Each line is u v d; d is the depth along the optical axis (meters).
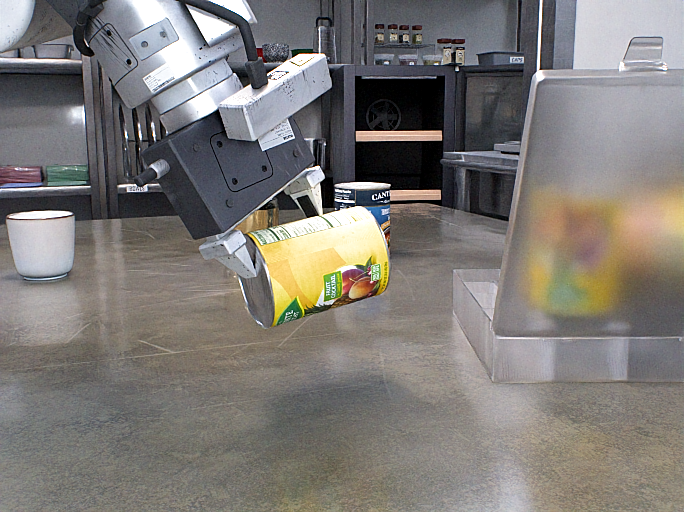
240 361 0.664
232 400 0.572
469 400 0.569
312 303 0.556
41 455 0.481
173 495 0.429
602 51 1.466
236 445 0.494
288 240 0.549
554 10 1.418
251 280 0.570
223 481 0.445
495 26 4.339
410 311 0.830
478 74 2.872
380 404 0.563
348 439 0.502
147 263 1.113
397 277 1.005
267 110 0.476
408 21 4.156
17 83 3.556
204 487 0.438
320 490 0.434
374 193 1.098
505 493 0.429
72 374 0.633
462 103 2.904
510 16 4.358
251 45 0.466
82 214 3.760
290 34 3.949
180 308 0.849
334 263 0.553
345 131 2.911
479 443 0.495
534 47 1.487
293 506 0.416
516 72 2.824
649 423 0.525
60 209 3.721
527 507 0.413
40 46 3.123
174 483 0.443
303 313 0.561
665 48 1.515
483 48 4.338
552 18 1.425
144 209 3.857
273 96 0.478
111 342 0.722
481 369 0.639
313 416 0.541
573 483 0.440
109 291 0.934
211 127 0.529
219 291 0.931
